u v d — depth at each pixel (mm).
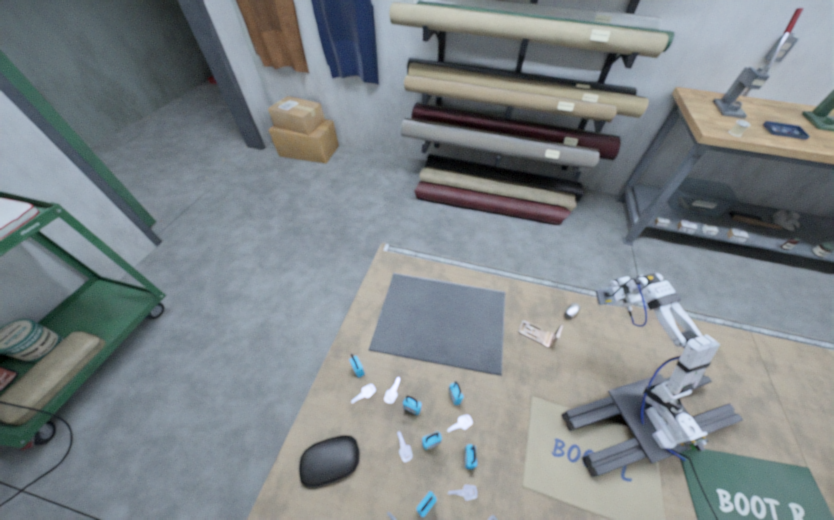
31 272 1573
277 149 2814
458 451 730
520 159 2690
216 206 2431
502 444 742
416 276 1033
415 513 656
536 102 1914
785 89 1910
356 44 2251
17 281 1531
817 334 1931
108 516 1273
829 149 1591
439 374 840
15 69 1489
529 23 1647
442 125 2301
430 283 1018
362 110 2708
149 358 1678
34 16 2354
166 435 1459
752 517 674
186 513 1288
